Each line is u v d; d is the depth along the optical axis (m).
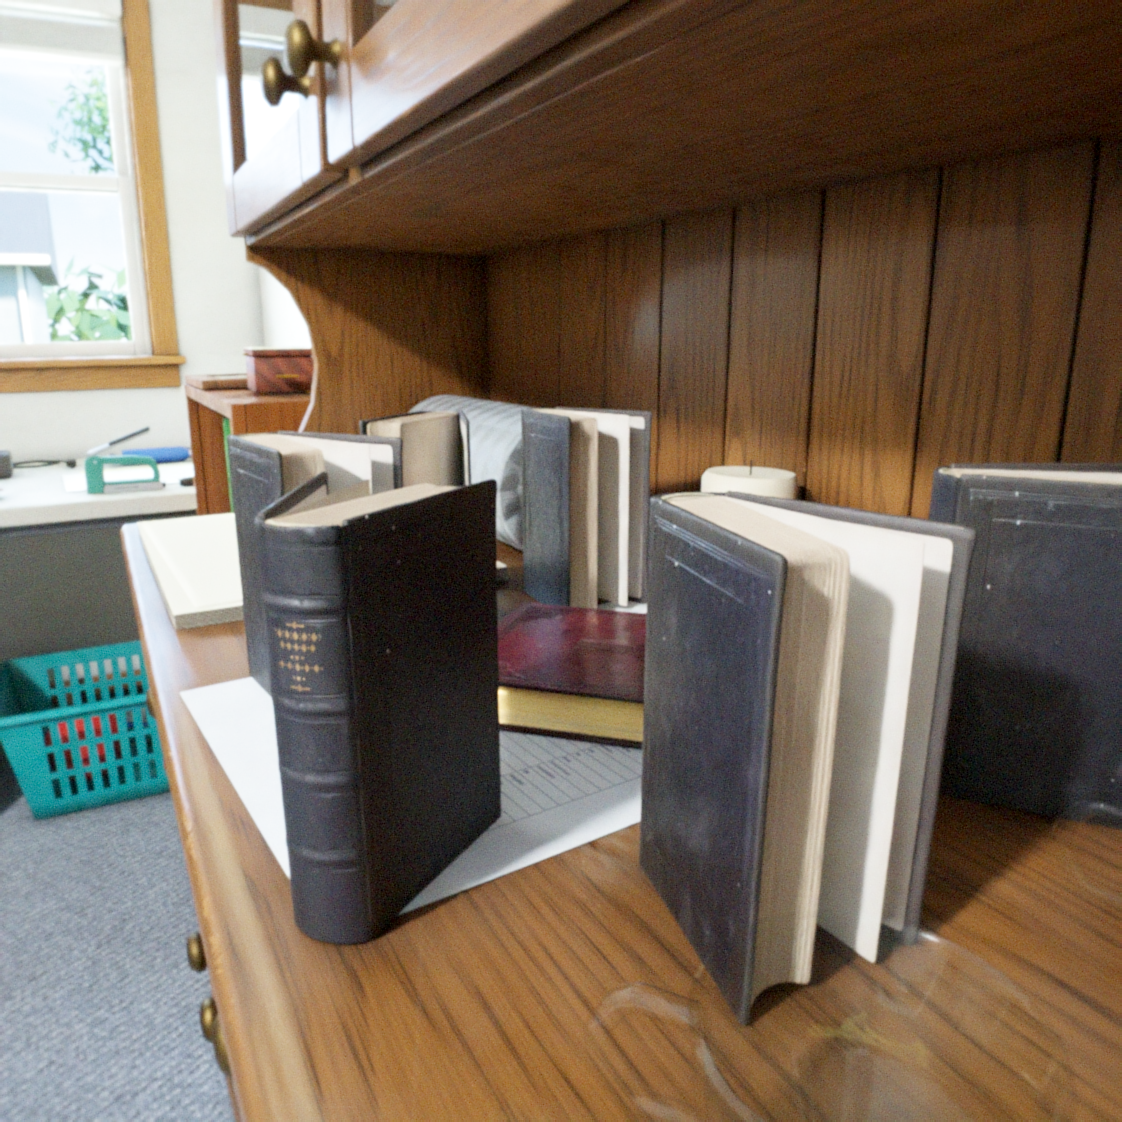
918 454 0.537
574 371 0.902
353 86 0.478
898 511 0.556
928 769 0.274
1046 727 0.362
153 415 2.474
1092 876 0.327
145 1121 1.160
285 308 2.253
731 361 0.683
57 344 2.354
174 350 2.449
